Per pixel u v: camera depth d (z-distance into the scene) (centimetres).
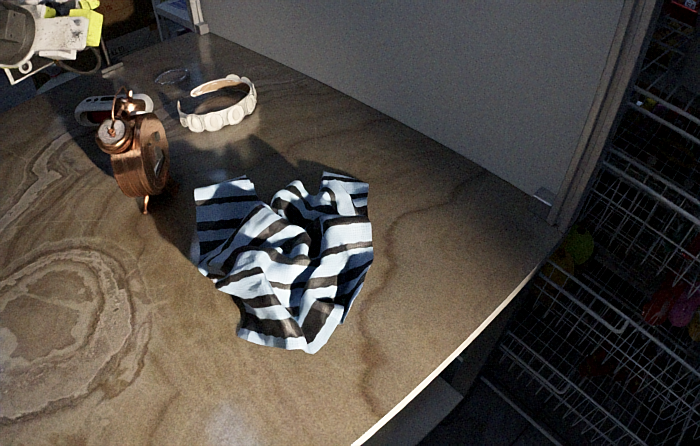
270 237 42.3
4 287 44.4
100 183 58.3
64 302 43.0
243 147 62.8
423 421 82.6
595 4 34.0
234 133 65.7
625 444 93.9
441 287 44.0
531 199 50.7
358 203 51.5
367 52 63.7
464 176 56.8
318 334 39.7
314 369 37.9
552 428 100.1
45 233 51.1
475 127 55.4
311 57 75.6
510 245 47.8
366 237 44.1
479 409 105.9
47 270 46.4
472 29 47.1
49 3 39.6
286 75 80.2
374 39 60.9
